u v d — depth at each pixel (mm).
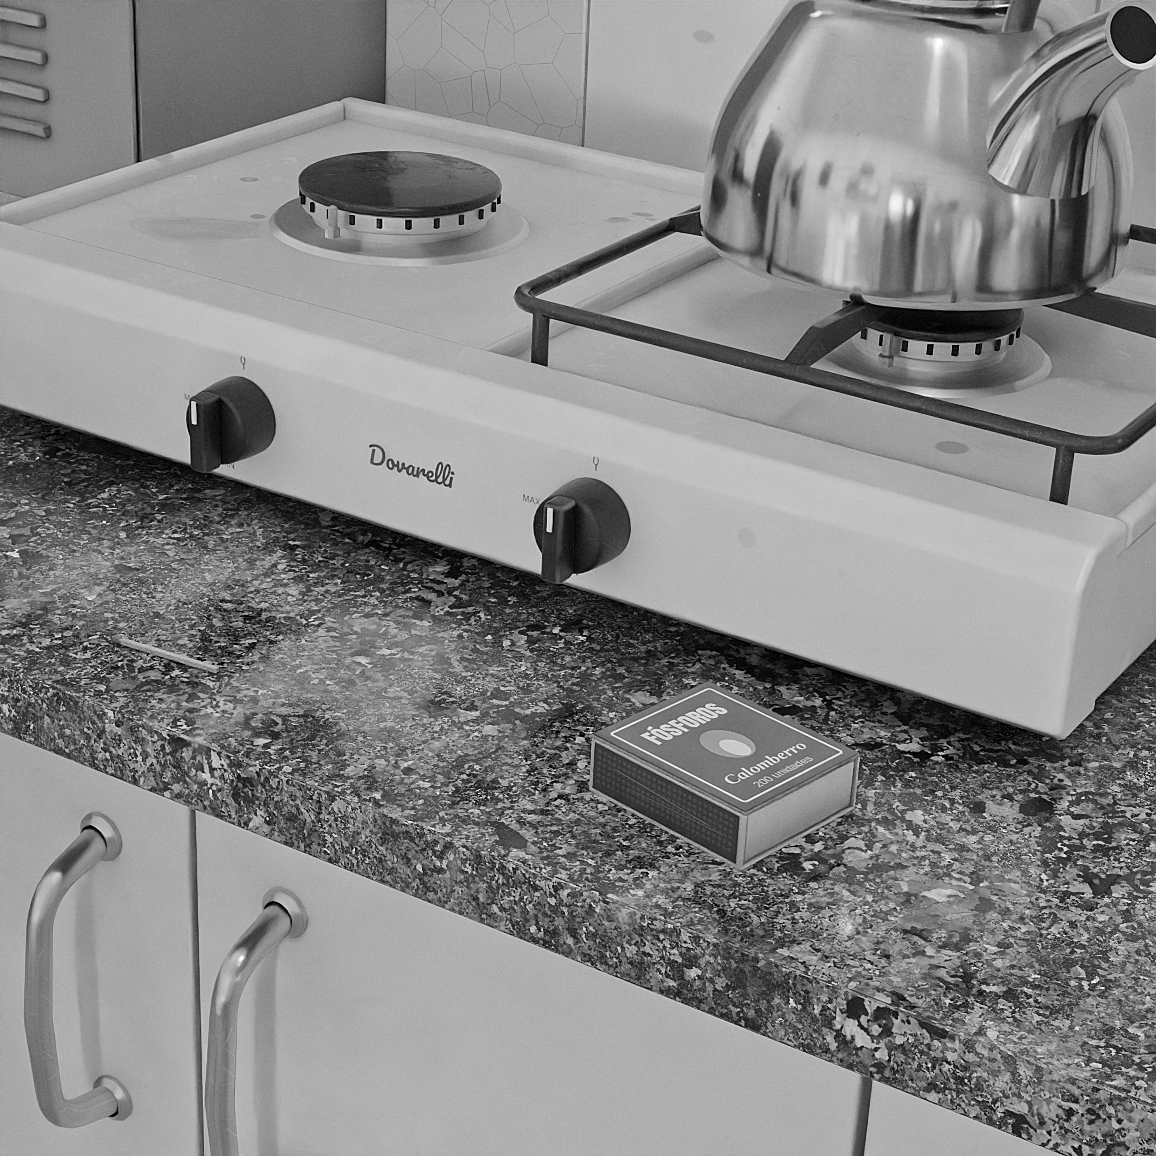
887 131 956
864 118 959
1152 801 874
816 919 796
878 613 896
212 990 989
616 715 914
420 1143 953
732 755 845
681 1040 862
